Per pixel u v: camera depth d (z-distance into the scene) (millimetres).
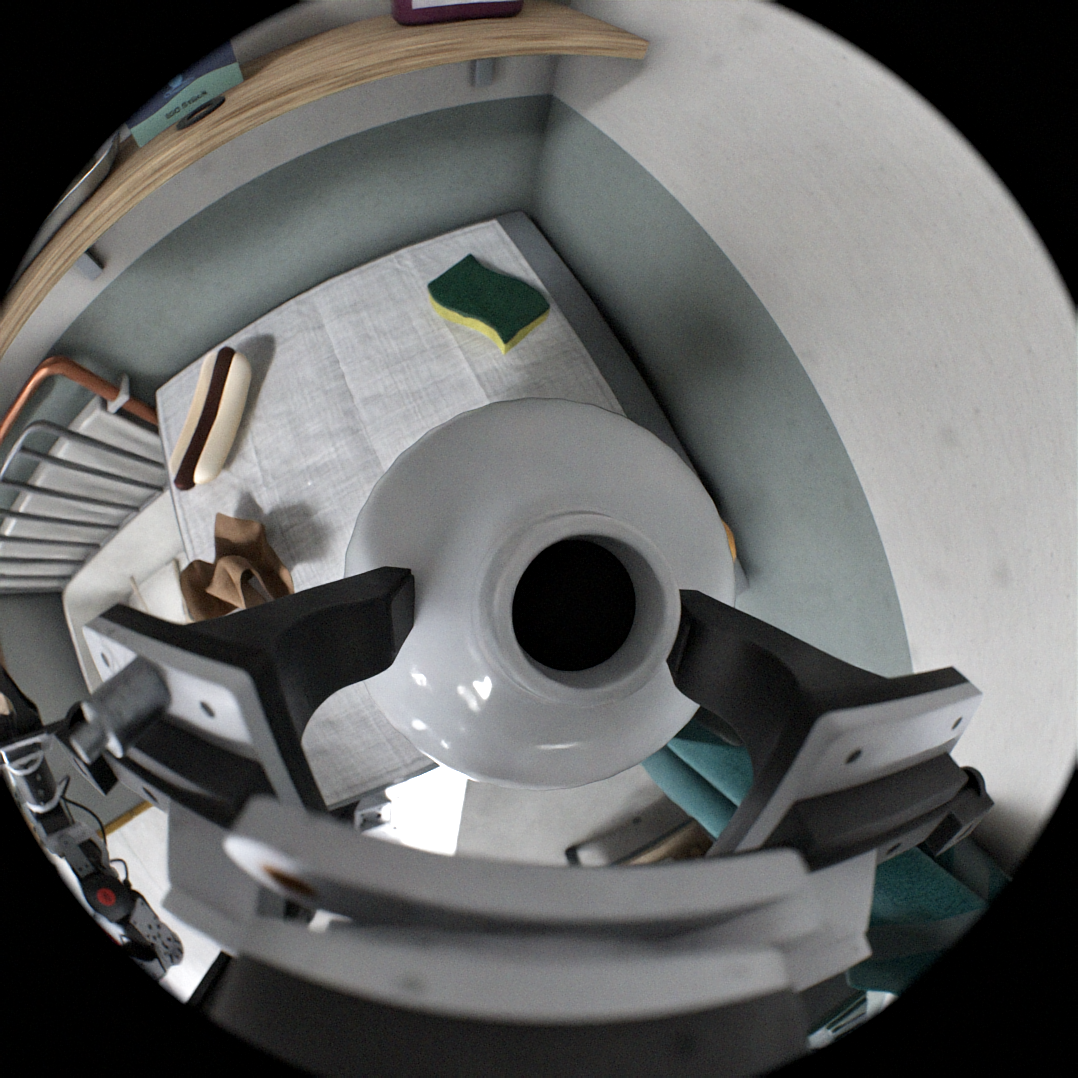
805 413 240
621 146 227
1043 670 92
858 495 224
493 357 370
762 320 231
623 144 224
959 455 135
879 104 56
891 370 158
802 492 279
